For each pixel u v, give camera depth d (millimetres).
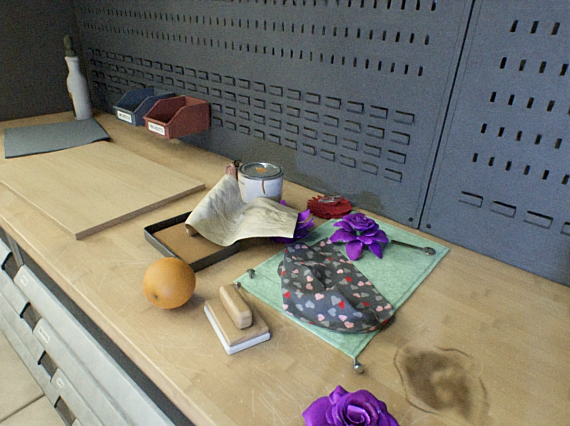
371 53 699
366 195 811
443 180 692
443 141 669
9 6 1206
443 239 731
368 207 818
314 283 580
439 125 664
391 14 653
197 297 562
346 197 847
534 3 526
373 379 450
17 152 1031
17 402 1412
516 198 624
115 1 1165
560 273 619
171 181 883
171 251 650
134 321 515
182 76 1078
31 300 756
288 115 875
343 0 700
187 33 1004
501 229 656
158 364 456
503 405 427
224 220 688
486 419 411
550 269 627
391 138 724
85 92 1312
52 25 1311
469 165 654
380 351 487
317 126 833
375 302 561
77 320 681
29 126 1238
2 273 1020
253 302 558
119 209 756
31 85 1323
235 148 1034
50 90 1372
